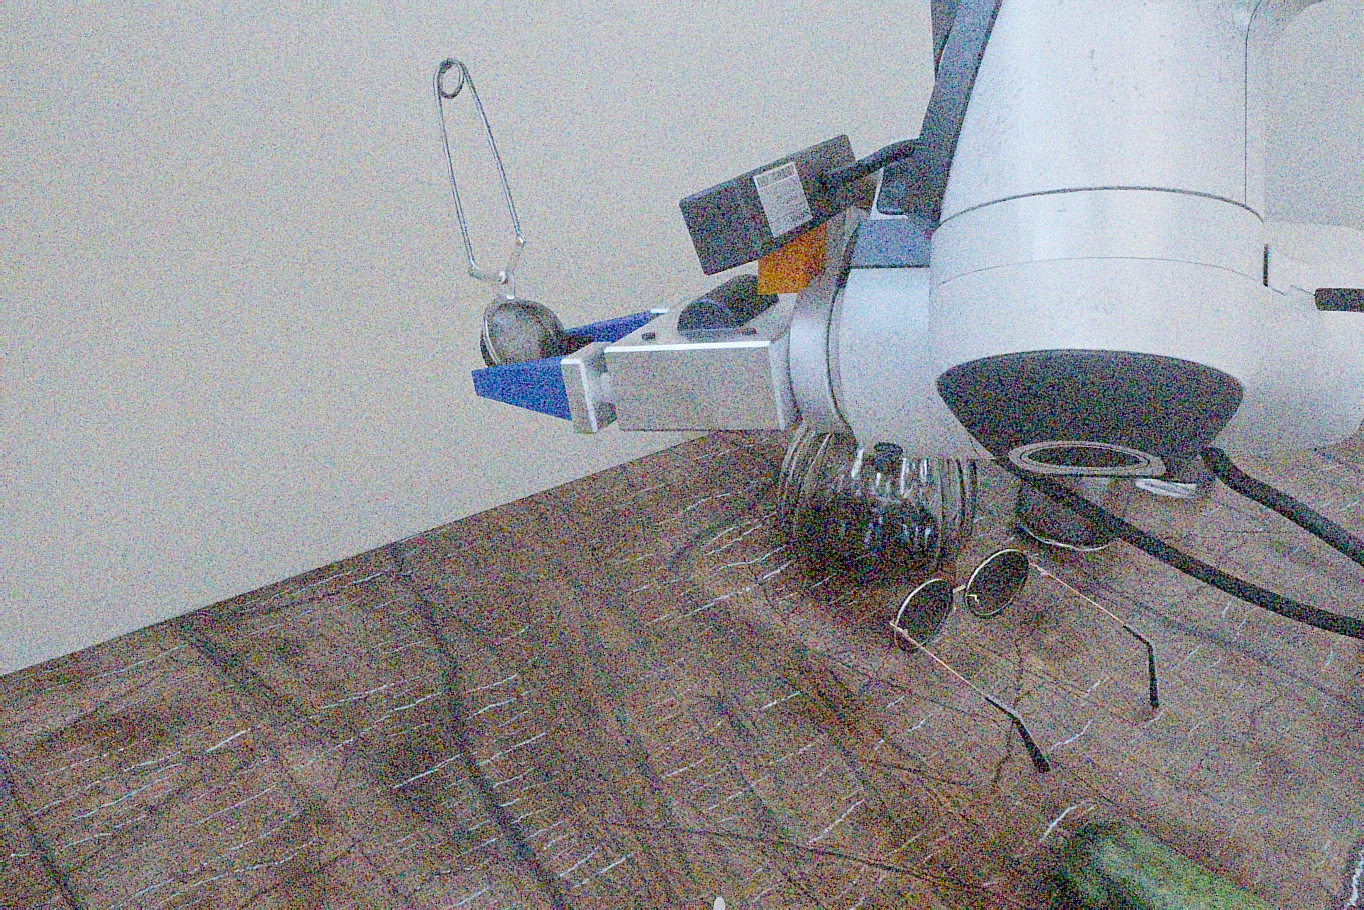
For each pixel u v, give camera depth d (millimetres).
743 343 449
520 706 723
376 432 822
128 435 704
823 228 474
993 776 697
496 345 536
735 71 901
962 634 820
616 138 852
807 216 452
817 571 878
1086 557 921
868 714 738
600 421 488
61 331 654
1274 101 1259
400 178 752
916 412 429
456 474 886
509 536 892
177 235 674
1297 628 854
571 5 781
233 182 682
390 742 688
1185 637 835
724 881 614
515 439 911
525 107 791
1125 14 309
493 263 827
